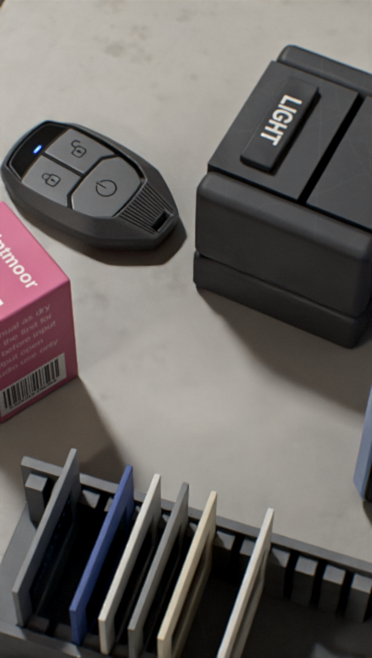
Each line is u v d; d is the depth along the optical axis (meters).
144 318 0.604
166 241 0.622
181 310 0.606
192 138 0.648
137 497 0.533
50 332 0.556
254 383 0.590
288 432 0.579
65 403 0.586
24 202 0.622
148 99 0.659
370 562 0.521
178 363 0.594
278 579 0.531
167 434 0.579
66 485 0.513
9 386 0.565
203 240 0.583
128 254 0.619
